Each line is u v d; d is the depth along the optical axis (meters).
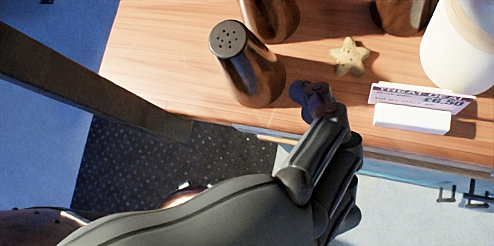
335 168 0.148
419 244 1.097
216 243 0.107
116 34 0.408
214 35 0.271
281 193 0.117
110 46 0.407
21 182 1.476
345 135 0.148
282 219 0.116
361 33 0.345
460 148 0.305
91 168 1.405
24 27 1.645
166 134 0.368
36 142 1.496
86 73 0.244
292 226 0.118
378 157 0.625
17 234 0.304
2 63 0.180
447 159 0.306
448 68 0.278
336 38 0.349
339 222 0.154
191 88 0.373
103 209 1.359
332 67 0.345
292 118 0.344
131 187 1.350
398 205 1.135
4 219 0.325
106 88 0.267
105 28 1.524
